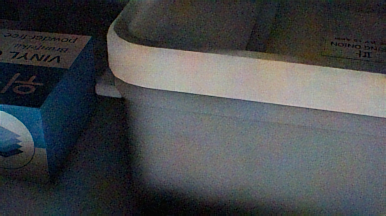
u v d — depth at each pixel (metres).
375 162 0.422
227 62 0.400
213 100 0.418
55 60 0.548
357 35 0.477
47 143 0.508
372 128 0.404
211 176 0.457
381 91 0.386
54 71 0.533
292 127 0.421
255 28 0.437
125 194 0.517
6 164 0.522
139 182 0.483
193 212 0.479
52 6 2.707
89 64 0.586
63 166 0.545
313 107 0.402
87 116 0.596
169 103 0.426
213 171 0.454
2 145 0.512
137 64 0.414
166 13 0.499
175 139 0.446
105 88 0.468
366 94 0.389
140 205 0.506
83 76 0.574
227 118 0.427
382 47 0.460
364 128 0.405
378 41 0.468
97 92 0.471
